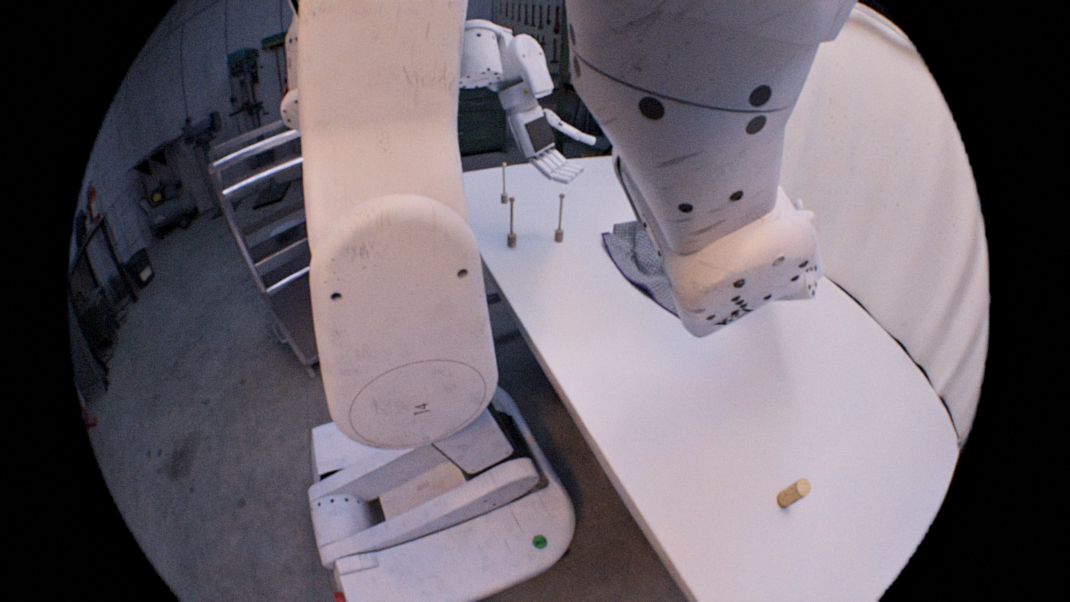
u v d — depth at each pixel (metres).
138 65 0.943
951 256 0.305
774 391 0.426
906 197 0.405
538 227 0.761
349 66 0.148
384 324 0.208
